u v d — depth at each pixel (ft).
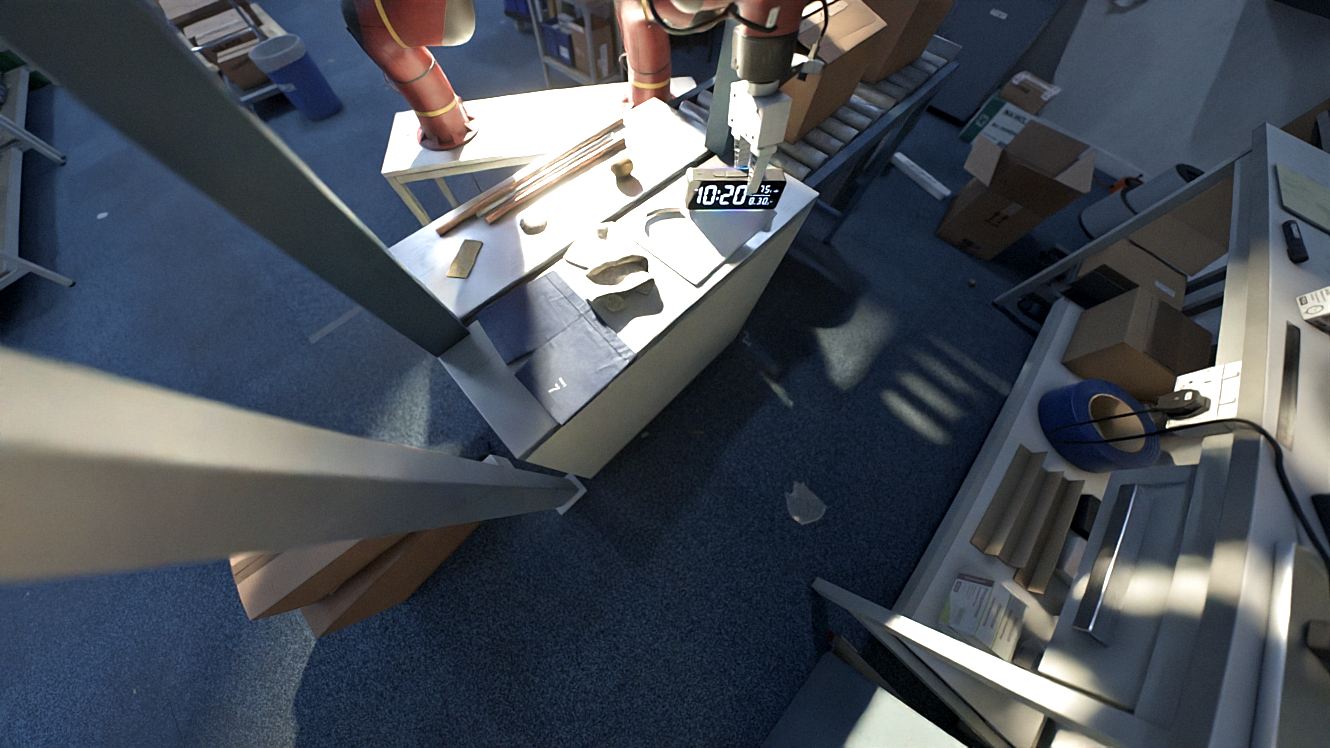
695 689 3.141
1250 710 0.868
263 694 3.011
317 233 0.974
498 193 2.179
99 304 4.933
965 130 6.699
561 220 2.135
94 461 0.387
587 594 3.469
